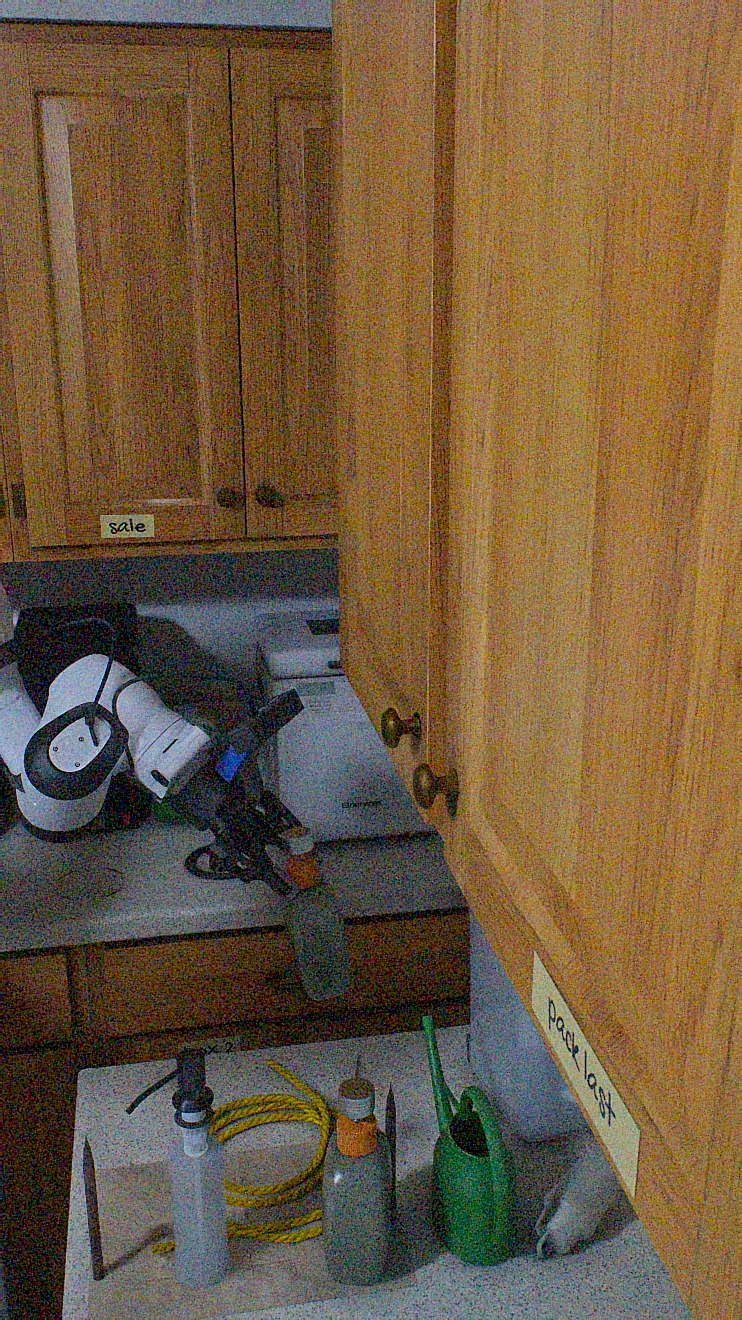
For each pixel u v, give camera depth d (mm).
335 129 1126
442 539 856
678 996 487
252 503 1926
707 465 429
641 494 487
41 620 2059
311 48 1764
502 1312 1086
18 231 1746
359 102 1011
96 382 1829
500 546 686
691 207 429
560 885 621
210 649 2324
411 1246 1160
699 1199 472
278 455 1911
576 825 588
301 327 1862
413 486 892
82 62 1697
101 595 2254
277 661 1944
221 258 1808
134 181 1756
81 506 1880
